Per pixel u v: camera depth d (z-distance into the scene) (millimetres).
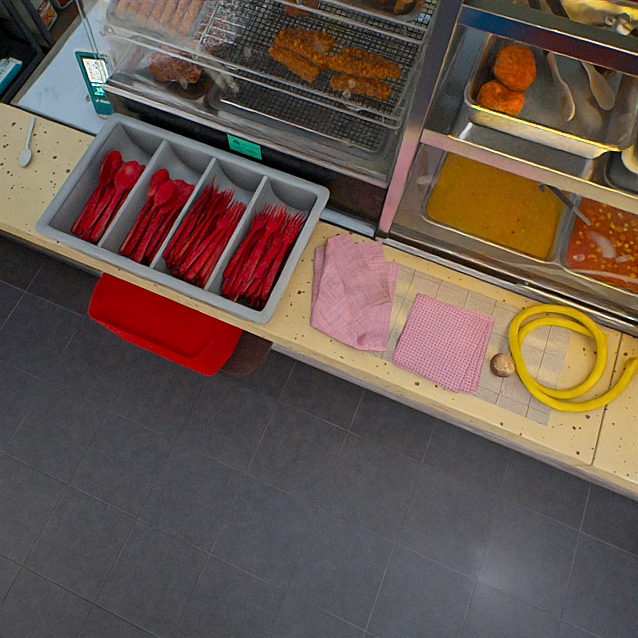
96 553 1585
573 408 864
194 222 910
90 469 1671
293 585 1547
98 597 1544
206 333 1304
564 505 1614
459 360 902
